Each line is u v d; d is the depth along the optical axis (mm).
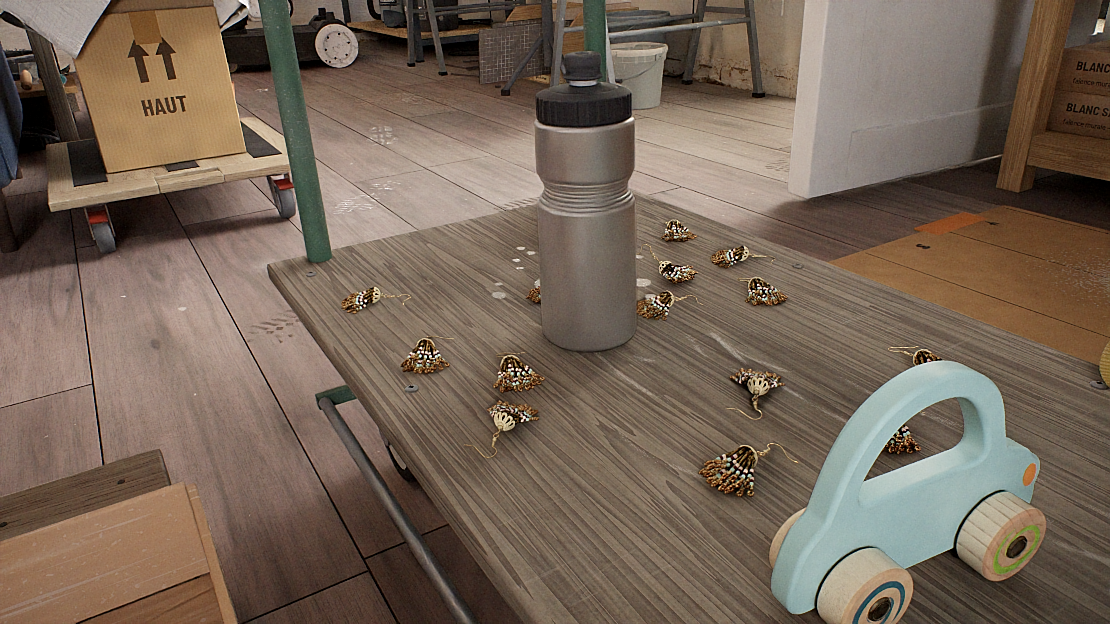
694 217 858
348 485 843
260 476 865
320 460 887
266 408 994
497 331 627
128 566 341
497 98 2901
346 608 686
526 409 507
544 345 602
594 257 551
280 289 749
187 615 339
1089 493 422
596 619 358
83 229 1690
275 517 801
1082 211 1521
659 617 357
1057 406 497
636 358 577
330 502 819
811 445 471
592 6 844
